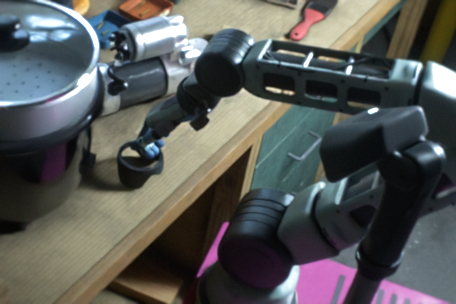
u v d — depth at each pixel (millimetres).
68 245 1184
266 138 1704
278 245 1250
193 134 1415
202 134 1418
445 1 2985
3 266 1135
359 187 1184
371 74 1055
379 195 1129
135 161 1341
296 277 1373
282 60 1093
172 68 1422
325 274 1552
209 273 1424
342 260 2416
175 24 1384
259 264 1275
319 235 1213
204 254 1930
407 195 759
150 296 1939
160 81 1416
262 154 1736
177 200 1288
